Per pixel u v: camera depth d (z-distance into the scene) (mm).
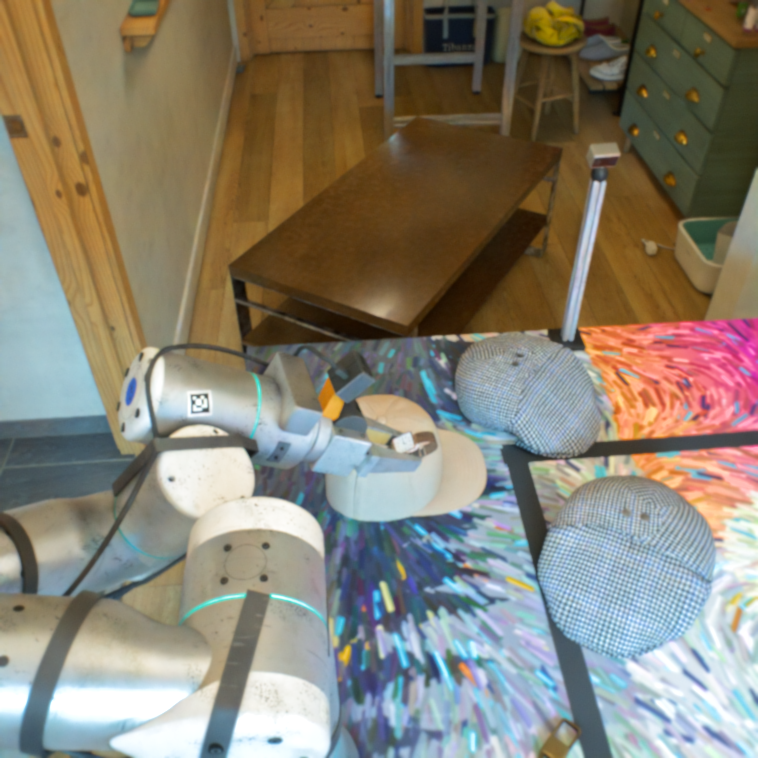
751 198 1974
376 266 2238
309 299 2163
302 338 2441
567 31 3505
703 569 983
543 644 1003
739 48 2610
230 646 541
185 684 531
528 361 1266
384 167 2700
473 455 1239
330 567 1094
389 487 1114
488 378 1242
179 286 2683
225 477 738
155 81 2492
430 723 928
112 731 525
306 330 2471
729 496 1180
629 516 1024
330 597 1058
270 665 540
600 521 1027
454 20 4426
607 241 3142
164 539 749
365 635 1015
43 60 1544
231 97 4305
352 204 2509
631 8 4542
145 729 524
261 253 2298
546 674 972
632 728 921
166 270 2494
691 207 3002
